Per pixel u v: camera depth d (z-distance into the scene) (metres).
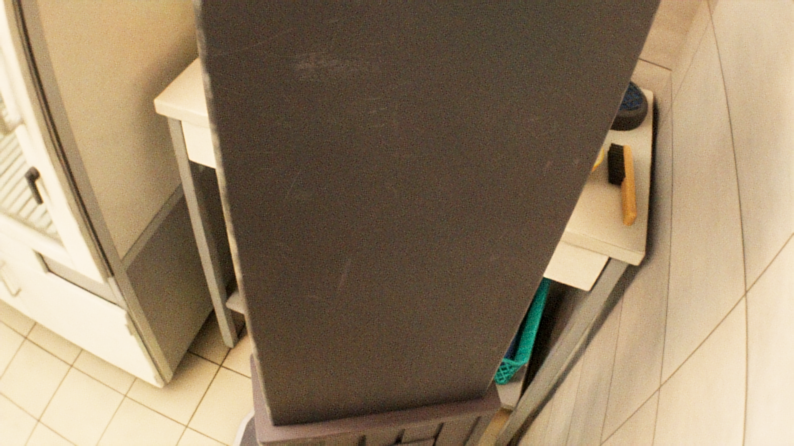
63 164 0.873
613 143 0.988
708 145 0.766
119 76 0.936
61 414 1.437
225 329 1.577
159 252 1.266
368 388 0.564
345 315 0.453
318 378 0.527
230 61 0.265
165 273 1.321
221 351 1.643
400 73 0.292
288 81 0.281
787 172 0.489
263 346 0.465
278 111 0.294
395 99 0.304
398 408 0.619
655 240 0.907
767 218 0.512
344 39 0.270
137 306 1.228
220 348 1.648
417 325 0.488
